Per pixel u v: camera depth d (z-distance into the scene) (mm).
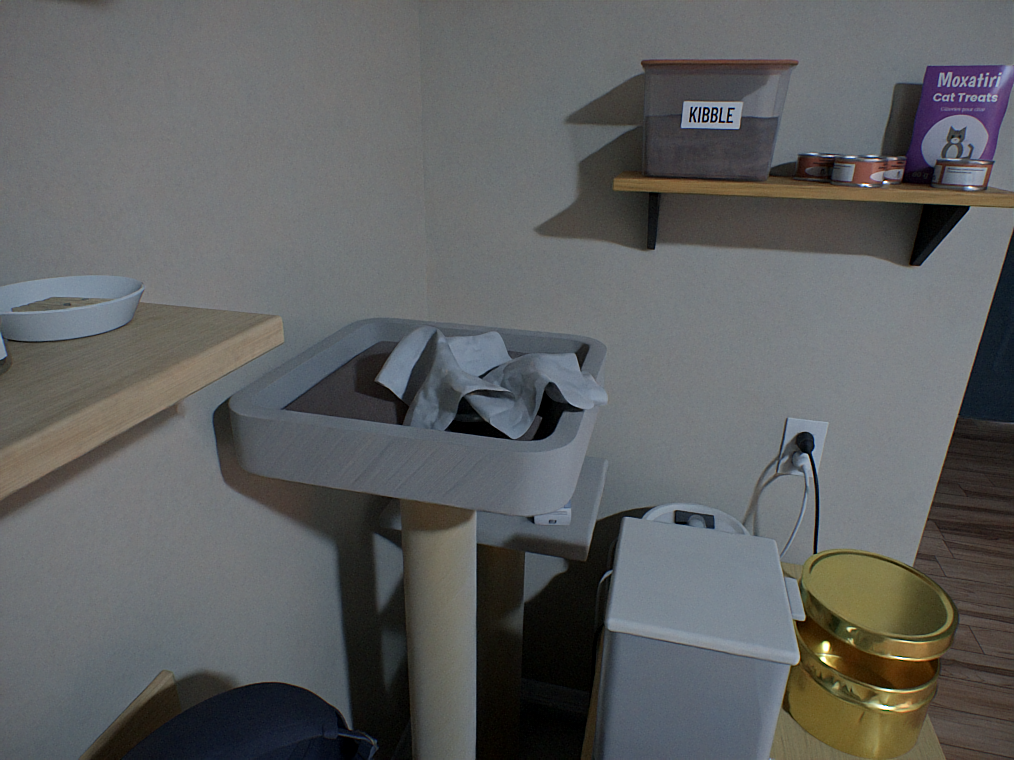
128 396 314
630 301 1212
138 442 615
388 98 1048
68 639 562
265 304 786
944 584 2108
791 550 1310
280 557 881
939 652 837
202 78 645
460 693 885
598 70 1088
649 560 721
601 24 1063
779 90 977
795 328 1157
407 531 797
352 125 944
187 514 692
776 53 1019
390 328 938
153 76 586
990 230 1032
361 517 1120
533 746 1506
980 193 874
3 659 506
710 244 1142
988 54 955
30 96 479
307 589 963
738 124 932
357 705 1191
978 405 3263
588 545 1036
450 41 1129
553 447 589
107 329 389
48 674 547
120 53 550
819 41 999
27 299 414
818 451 1220
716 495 1308
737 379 1215
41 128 489
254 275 759
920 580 933
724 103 926
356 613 1143
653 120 957
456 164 1201
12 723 519
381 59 1010
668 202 1135
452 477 606
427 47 1142
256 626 842
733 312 1174
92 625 586
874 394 1164
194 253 660
